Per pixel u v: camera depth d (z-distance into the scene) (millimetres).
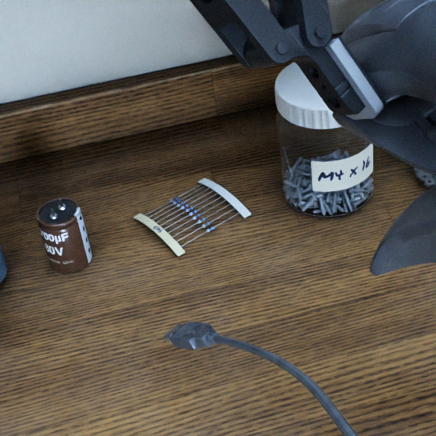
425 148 431
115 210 752
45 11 752
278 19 418
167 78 795
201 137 809
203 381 623
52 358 649
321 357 628
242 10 388
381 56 410
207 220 734
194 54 804
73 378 635
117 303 680
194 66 804
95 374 636
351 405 598
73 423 609
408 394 600
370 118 428
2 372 645
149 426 602
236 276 688
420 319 643
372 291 665
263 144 794
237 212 737
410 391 602
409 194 733
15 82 784
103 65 792
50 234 683
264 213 733
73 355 649
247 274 689
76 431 604
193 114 821
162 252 713
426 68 383
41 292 695
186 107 815
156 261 707
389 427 584
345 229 712
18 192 780
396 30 402
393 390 604
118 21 771
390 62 406
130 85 793
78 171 792
